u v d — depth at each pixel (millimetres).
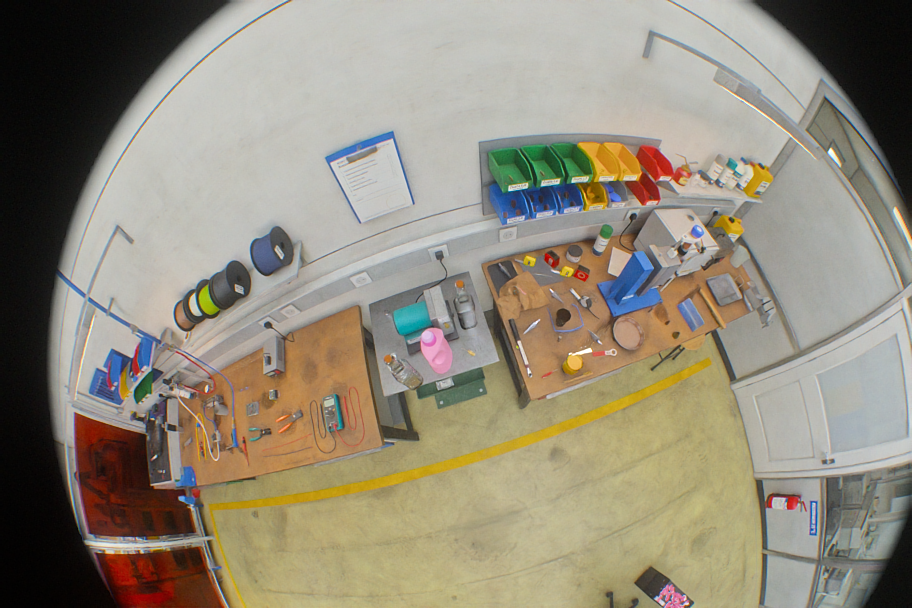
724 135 714
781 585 1007
